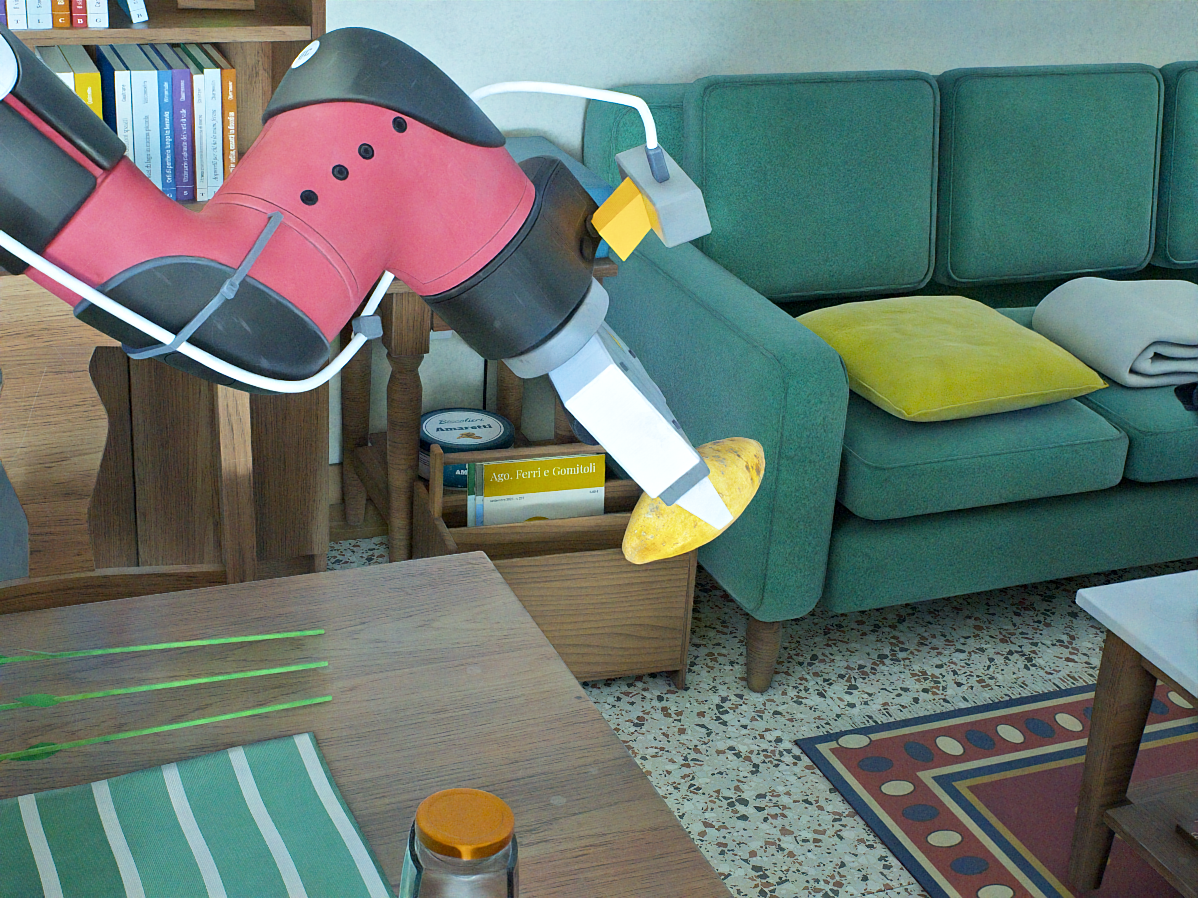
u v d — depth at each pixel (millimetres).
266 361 802
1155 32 3711
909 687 2919
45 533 1869
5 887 1164
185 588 1922
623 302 3077
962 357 2806
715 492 965
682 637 2826
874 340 2858
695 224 897
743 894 2404
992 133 3335
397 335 2853
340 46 850
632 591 2757
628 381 900
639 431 913
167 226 771
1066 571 2986
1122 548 3015
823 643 3033
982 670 2984
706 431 2822
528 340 911
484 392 3415
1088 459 2860
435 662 1456
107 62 2717
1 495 2365
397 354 2866
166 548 2948
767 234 3198
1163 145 3542
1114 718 2320
